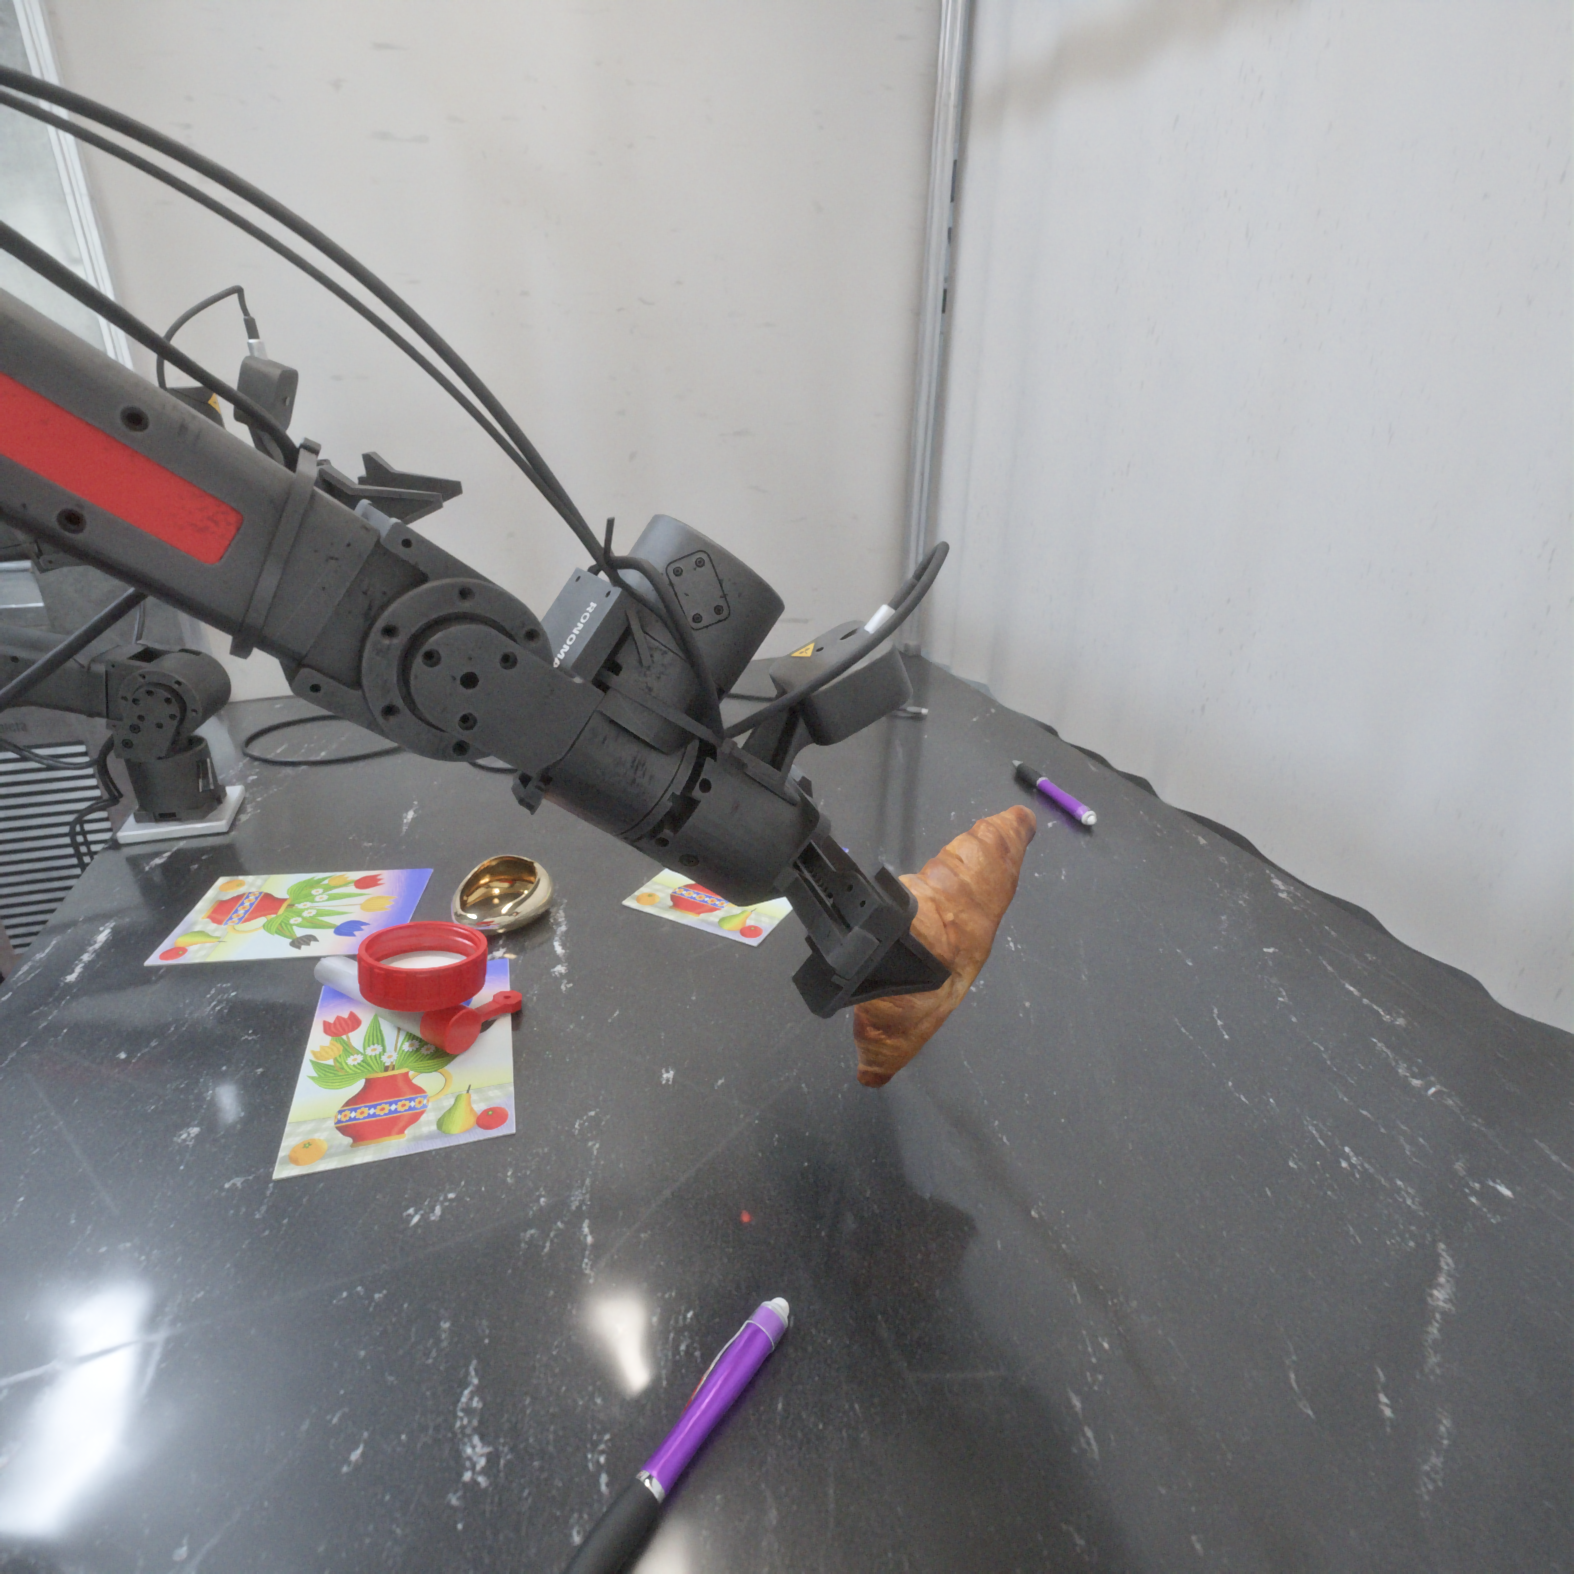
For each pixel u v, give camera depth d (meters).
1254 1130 0.476
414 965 0.537
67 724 1.608
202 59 0.850
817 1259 0.403
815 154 1.030
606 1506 0.314
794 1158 0.455
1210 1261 0.405
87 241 0.853
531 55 0.921
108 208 0.864
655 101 0.969
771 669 0.385
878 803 0.836
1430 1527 0.311
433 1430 0.336
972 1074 0.512
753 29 0.964
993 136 0.993
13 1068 0.507
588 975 0.592
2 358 0.210
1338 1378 0.358
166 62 0.842
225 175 0.244
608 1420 0.340
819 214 1.058
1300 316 0.662
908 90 1.036
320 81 0.875
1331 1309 0.384
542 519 1.110
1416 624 0.608
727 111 0.987
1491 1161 0.458
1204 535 0.769
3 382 0.212
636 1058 0.520
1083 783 0.882
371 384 0.989
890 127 1.046
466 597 0.283
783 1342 0.368
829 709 0.356
